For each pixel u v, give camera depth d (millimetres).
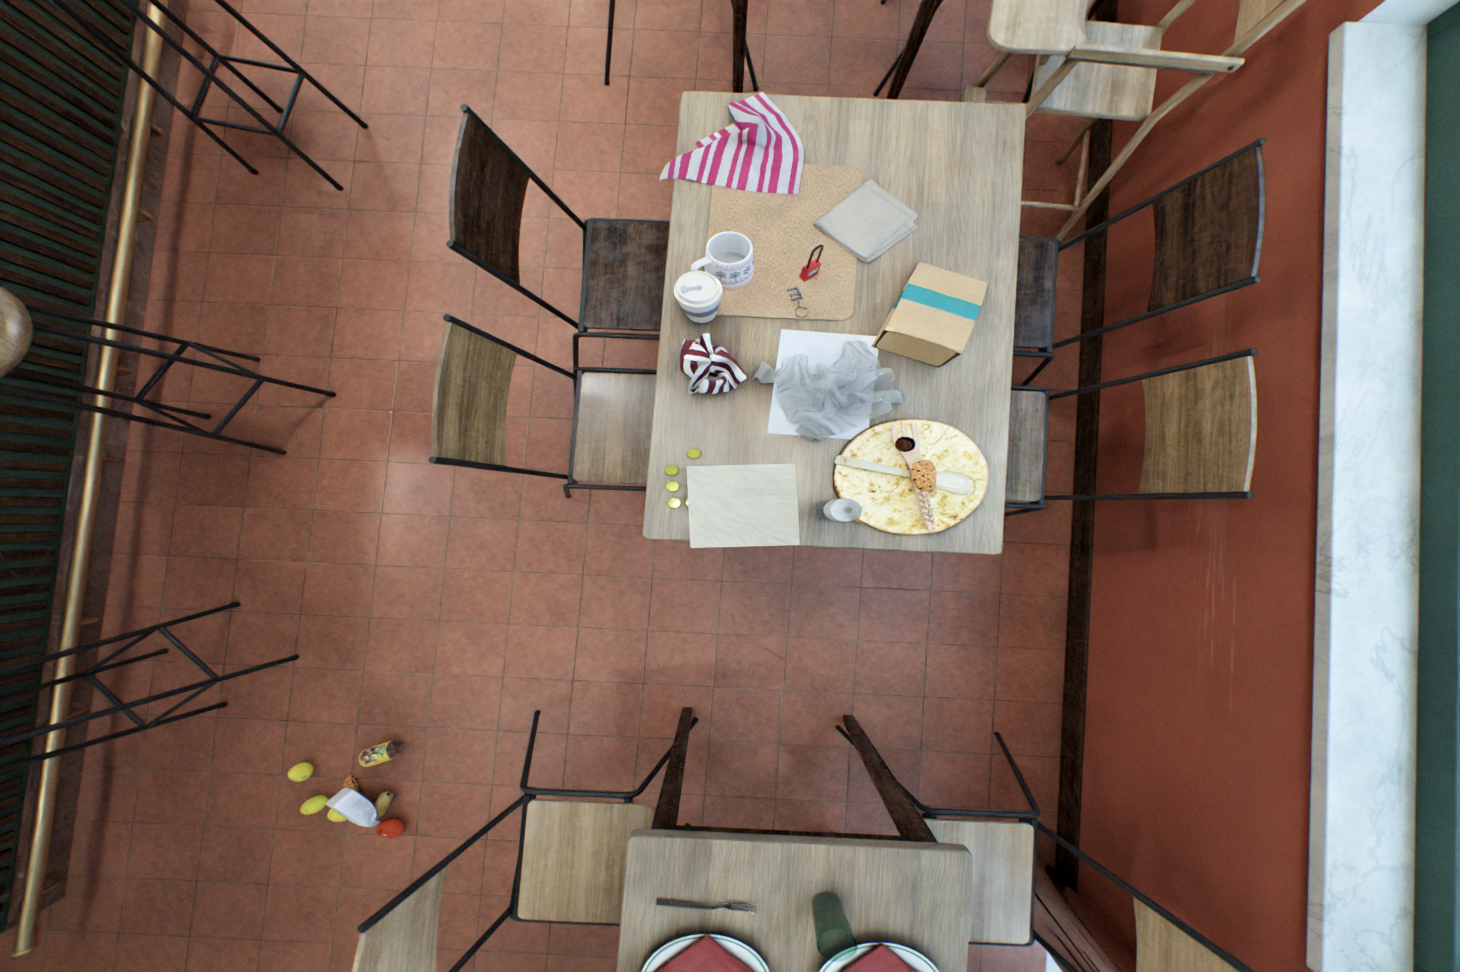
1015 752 1725
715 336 1034
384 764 1727
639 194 1822
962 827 1267
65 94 1542
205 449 1780
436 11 1857
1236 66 1072
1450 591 933
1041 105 1259
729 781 1722
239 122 1838
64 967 1696
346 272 1810
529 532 1764
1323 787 966
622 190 1823
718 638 1745
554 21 1854
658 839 986
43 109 1507
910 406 1026
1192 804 1251
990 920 1256
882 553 1758
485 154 1018
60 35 1521
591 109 1838
